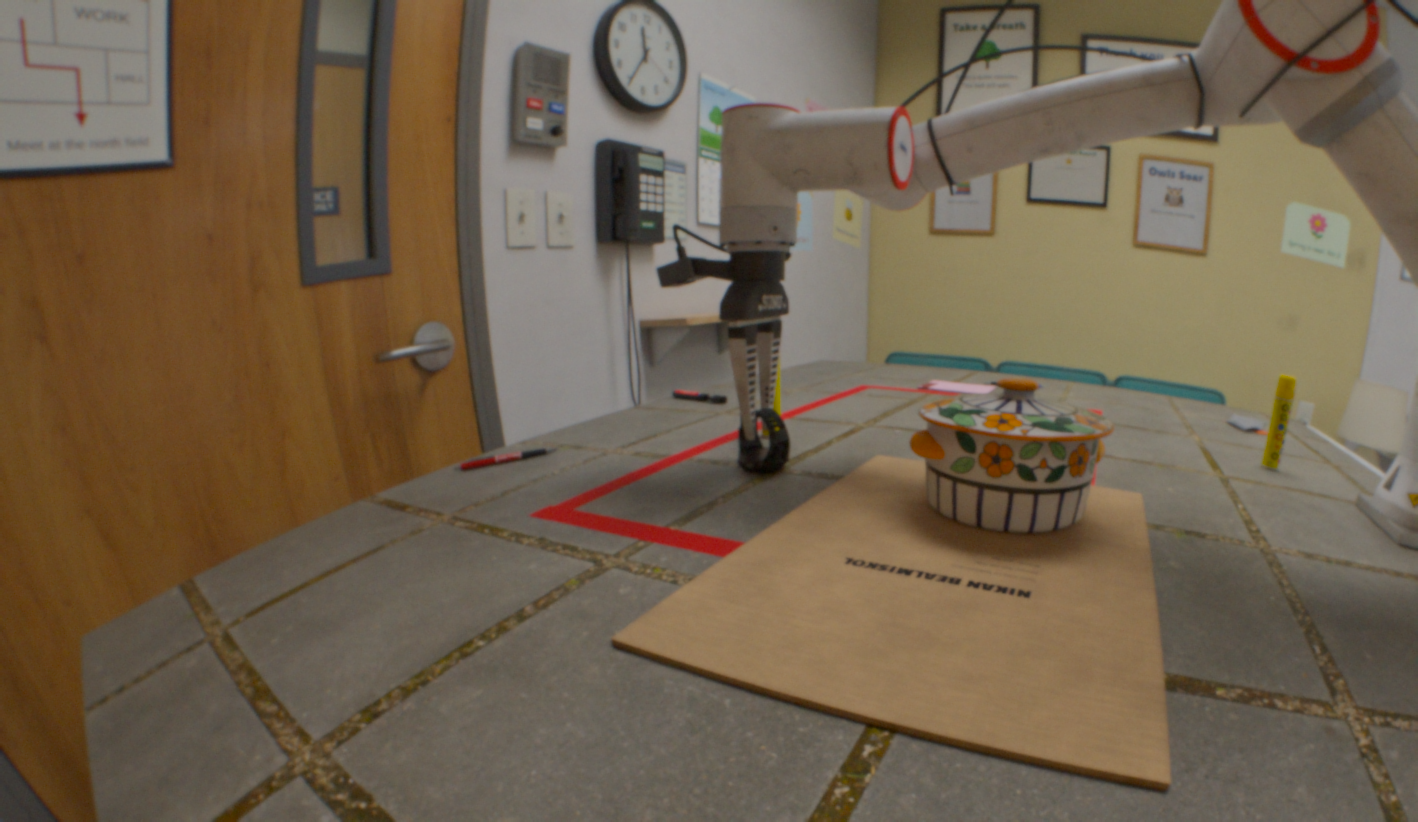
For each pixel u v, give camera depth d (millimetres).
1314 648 327
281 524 568
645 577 387
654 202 1131
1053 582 392
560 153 889
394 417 727
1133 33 1650
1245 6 262
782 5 1340
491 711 249
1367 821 198
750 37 1272
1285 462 803
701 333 1478
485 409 898
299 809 168
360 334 632
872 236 2359
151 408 350
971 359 2252
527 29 693
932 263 2333
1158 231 1977
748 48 1283
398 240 642
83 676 183
